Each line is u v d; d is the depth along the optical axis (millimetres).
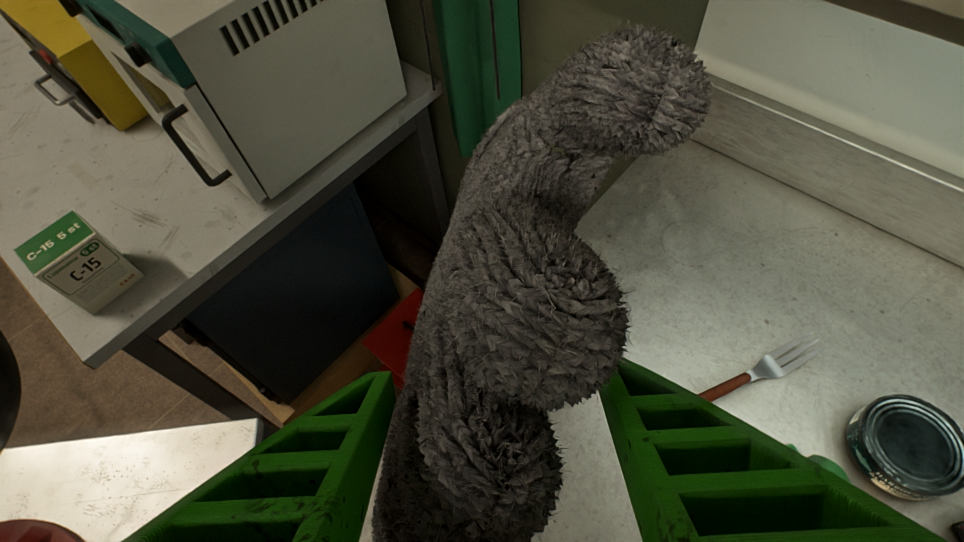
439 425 91
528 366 80
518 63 835
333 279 1225
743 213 639
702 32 616
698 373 537
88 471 514
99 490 504
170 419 1487
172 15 660
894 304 563
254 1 689
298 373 1319
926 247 591
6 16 981
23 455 527
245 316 1067
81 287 761
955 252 573
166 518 70
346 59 852
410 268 1705
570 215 178
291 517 69
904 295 568
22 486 510
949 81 489
